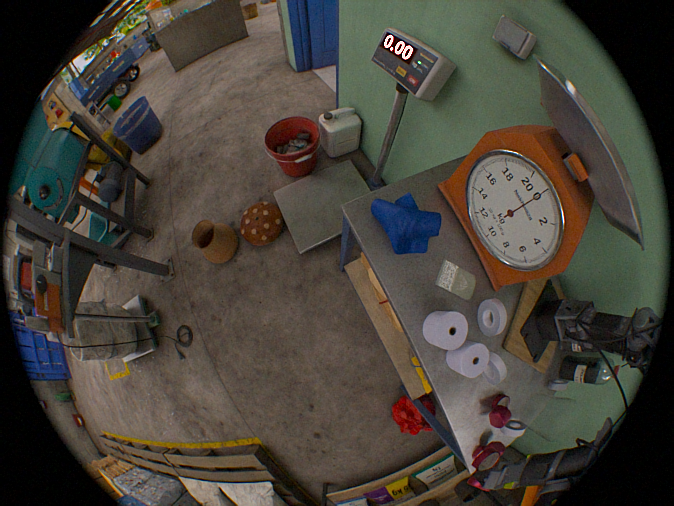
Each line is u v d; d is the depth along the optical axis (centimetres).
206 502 42.7
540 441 35.8
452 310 35.9
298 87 154.3
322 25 114.6
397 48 41.4
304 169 120.7
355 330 106.4
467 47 30.6
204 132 143.2
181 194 127.7
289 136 121.0
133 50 121.6
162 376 94.7
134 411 81.1
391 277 37.6
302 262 115.4
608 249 17.6
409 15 35.9
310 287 112.1
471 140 52.2
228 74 169.5
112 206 93.4
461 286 36.8
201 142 140.1
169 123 151.8
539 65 8.2
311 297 110.8
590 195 14.7
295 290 111.7
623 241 12.1
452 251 38.7
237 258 115.9
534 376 30.4
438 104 55.9
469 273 37.4
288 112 144.8
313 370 100.9
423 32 38.1
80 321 44.6
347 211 40.7
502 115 36.3
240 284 112.2
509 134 19.9
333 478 79.7
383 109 87.0
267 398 96.0
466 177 33.2
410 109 70.4
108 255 60.8
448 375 32.6
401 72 45.3
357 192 114.5
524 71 21.4
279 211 116.8
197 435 84.2
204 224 102.7
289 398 96.4
